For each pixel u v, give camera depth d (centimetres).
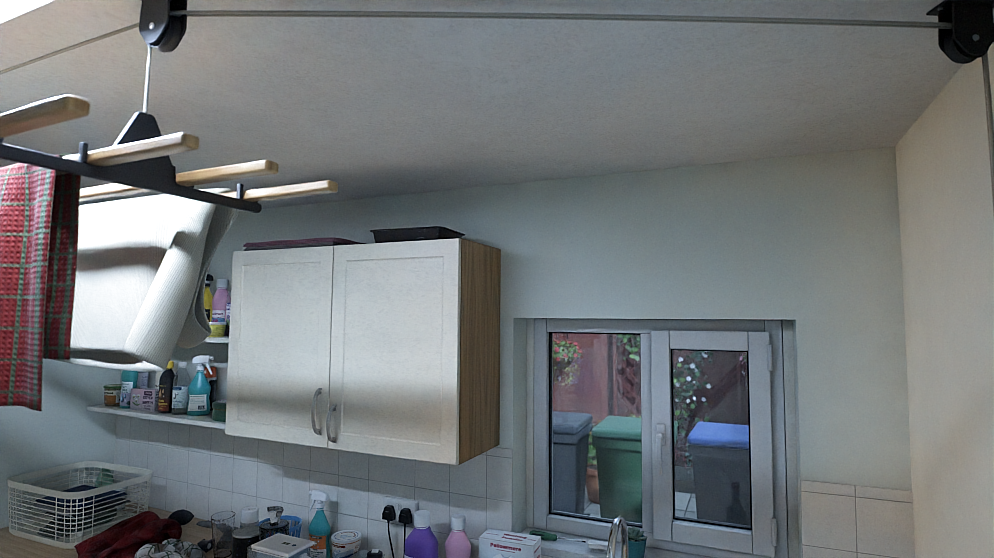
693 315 173.7
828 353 157.8
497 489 195.2
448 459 169.2
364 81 115.3
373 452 180.5
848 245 157.8
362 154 167.6
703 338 181.6
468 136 150.4
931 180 125.4
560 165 178.5
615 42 98.3
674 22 91.3
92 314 111.0
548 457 204.6
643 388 190.3
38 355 75.8
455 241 174.0
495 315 196.7
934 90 116.7
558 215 194.6
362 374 185.3
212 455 253.7
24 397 78.6
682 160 171.6
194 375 263.7
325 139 153.4
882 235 154.6
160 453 268.4
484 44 99.4
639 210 183.1
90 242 113.5
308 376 194.7
